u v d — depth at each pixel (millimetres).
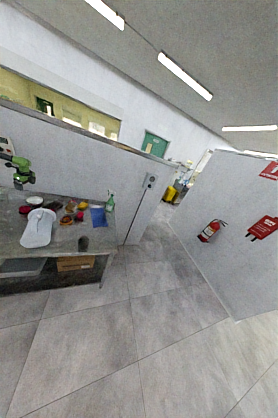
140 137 3188
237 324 1473
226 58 1287
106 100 2527
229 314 1542
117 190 1289
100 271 1279
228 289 1601
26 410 665
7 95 5322
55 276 1101
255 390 1038
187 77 1722
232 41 1110
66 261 1076
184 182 4458
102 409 740
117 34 1534
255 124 2333
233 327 1427
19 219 799
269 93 1509
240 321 1515
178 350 1089
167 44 1397
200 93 1919
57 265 1073
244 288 1442
